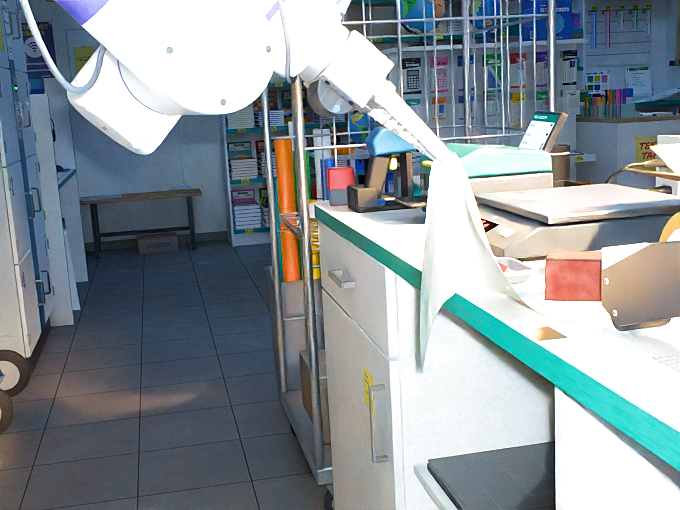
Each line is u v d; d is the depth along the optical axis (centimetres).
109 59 80.2
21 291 360.3
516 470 141.5
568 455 87.3
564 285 101.3
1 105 352.1
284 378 292.9
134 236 705.7
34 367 393.3
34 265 401.5
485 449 152.7
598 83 764.9
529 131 199.9
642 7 759.0
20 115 398.6
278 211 309.3
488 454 148.2
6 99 365.9
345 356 183.2
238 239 685.8
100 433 311.5
